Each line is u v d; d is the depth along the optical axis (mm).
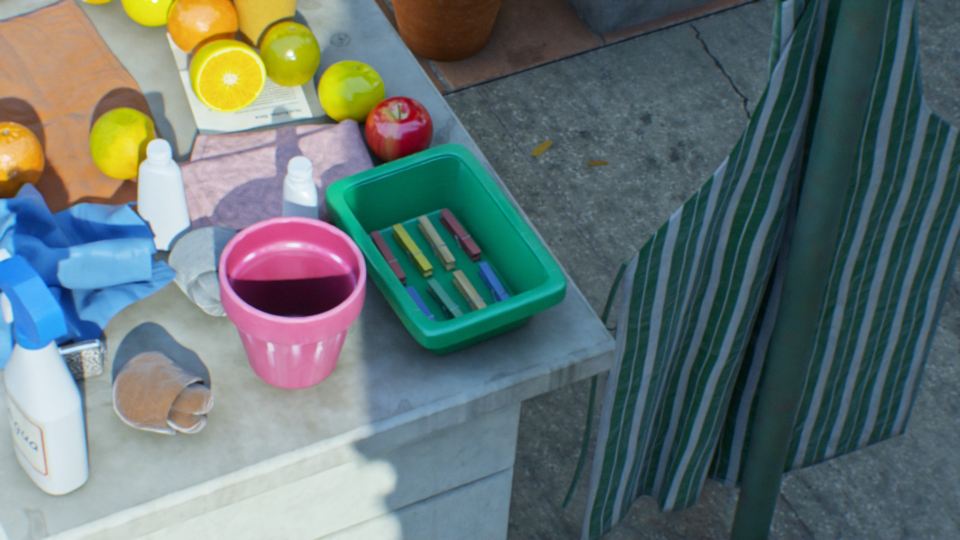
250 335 2192
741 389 2804
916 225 2682
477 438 2444
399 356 2307
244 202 2404
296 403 2259
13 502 2159
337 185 2372
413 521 2495
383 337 2324
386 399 2267
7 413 2233
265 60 2538
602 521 2799
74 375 2258
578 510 3196
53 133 2507
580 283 3497
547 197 3623
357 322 2336
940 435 3321
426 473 2444
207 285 2297
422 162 2405
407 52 2627
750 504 2859
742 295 2615
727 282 2604
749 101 3801
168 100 2553
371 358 2304
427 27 3766
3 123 2405
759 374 2771
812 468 3268
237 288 2251
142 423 2197
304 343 2186
